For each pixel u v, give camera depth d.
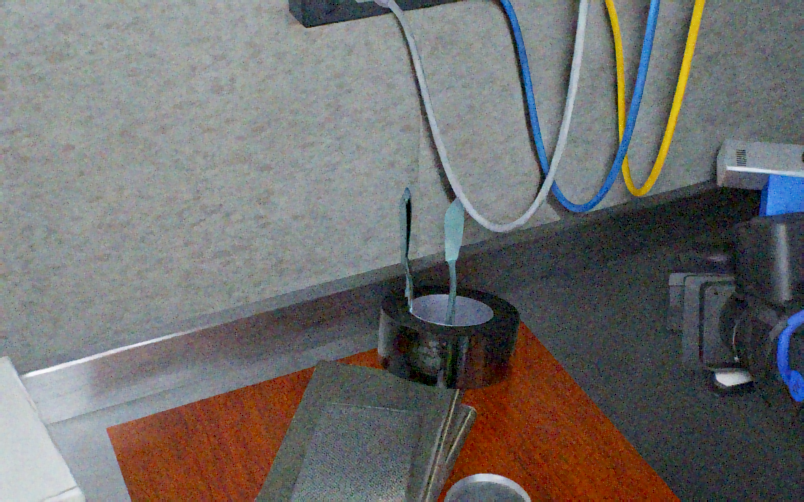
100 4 0.811
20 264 0.892
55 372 0.936
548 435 0.956
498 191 1.078
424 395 0.948
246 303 1.013
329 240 1.017
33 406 0.632
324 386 0.956
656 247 1.193
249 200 0.956
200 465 0.921
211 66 0.875
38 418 0.624
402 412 0.905
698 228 1.207
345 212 1.009
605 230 1.144
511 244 1.095
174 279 0.964
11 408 0.630
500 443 0.947
